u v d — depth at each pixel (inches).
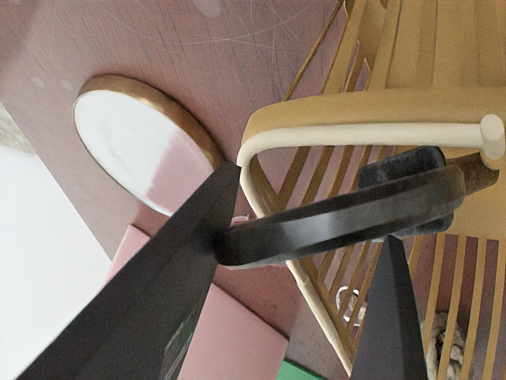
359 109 2.66
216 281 16.75
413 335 2.02
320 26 5.45
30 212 45.83
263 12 6.00
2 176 49.92
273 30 6.16
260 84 7.36
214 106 8.75
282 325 16.02
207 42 7.36
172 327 2.91
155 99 9.41
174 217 2.80
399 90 2.39
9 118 38.85
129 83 9.64
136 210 15.95
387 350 2.22
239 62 7.26
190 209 2.91
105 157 13.07
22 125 15.65
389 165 3.25
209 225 3.08
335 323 5.39
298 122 3.18
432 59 2.46
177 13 7.21
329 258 4.97
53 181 45.98
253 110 8.06
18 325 41.32
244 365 16.46
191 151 10.05
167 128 9.88
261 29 6.31
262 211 4.31
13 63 12.20
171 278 2.54
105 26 8.68
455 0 3.26
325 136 2.85
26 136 16.30
